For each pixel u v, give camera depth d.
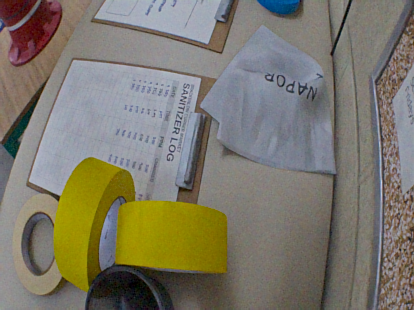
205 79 0.451
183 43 0.486
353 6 0.395
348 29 0.422
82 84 0.453
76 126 0.421
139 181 0.386
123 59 0.476
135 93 0.441
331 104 0.439
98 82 0.452
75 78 0.459
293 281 0.338
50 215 0.352
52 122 0.426
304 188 0.385
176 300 0.333
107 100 0.438
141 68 0.460
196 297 0.334
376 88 0.269
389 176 0.215
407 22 0.187
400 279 0.157
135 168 0.393
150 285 0.243
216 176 0.394
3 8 0.436
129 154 0.401
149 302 0.325
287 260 0.349
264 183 0.389
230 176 0.394
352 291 0.262
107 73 0.459
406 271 0.151
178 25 0.497
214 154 0.406
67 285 0.334
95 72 0.461
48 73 0.543
